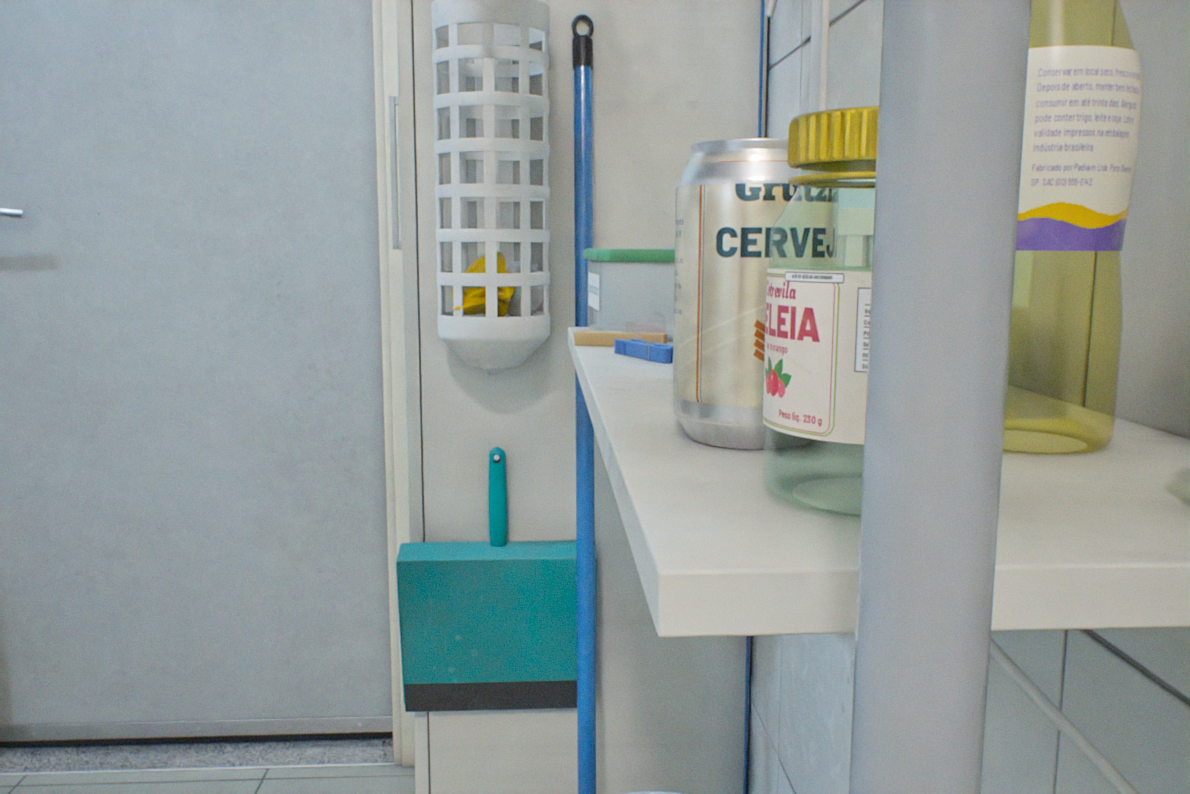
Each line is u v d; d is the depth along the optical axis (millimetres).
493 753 1340
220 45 1858
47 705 2024
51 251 1894
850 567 263
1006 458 397
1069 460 394
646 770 1357
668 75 1223
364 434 1981
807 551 276
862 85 880
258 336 1940
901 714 167
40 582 1986
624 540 1307
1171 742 454
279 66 1869
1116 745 497
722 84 1229
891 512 164
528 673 1297
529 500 1291
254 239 1913
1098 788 513
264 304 1932
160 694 2035
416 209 1235
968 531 161
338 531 2007
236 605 2017
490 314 1120
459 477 1281
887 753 170
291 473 1984
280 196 1904
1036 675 578
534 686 1304
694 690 1344
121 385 1939
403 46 1201
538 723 1337
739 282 394
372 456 1989
